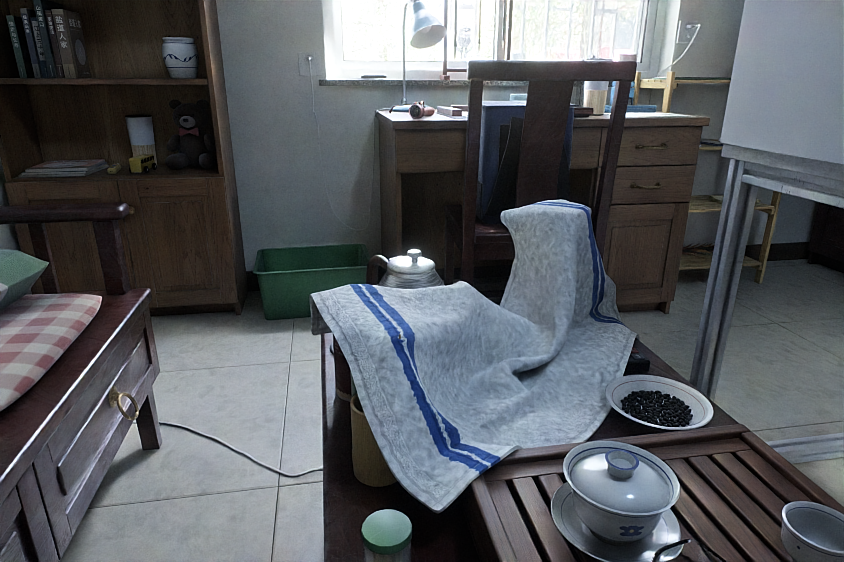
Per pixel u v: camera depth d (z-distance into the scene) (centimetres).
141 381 124.5
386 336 66.4
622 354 89.8
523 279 104.2
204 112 208.0
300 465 136.0
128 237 200.9
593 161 194.3
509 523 52.1
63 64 187.6
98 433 100.8
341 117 228.3
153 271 207.2
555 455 60.7
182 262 207.6
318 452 140.7
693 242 277.8
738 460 64.9
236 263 217.2
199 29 206.9
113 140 214.1
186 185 198.6
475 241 164.0
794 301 236.9
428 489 56.9
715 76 251.0
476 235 163.3
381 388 62.7
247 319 216.5
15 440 76.0
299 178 233.4
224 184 201.7
